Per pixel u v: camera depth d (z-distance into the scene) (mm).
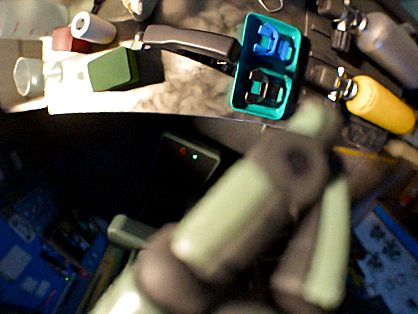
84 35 131
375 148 234
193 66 213
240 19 168
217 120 1147
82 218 1951
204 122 1164
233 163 1323
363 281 1065
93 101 249
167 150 1015
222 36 98
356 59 151
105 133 1277
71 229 1552
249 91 221
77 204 1685
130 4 131
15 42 245
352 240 1054
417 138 298
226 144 1239
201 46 109
